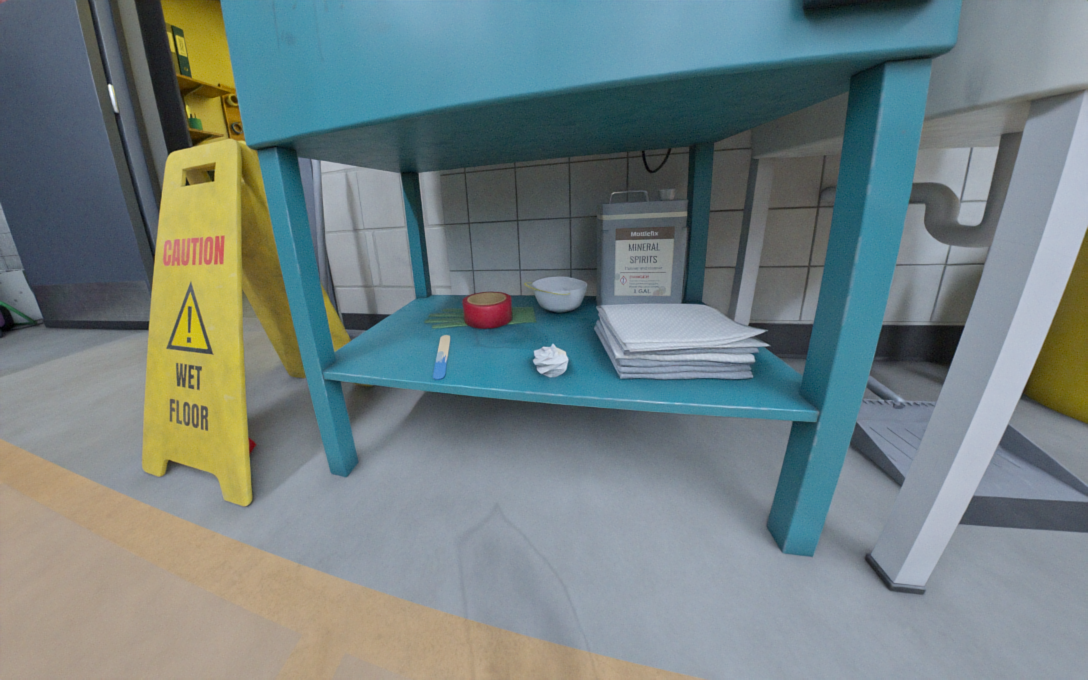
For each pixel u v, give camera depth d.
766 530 0.367
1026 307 0.209
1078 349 0.447
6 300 1.525
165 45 1.369
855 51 0.216
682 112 0.362
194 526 0.422
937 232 0.431
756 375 0.368
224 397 0.471
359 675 0.269
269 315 0.733
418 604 0.325
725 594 0.309
